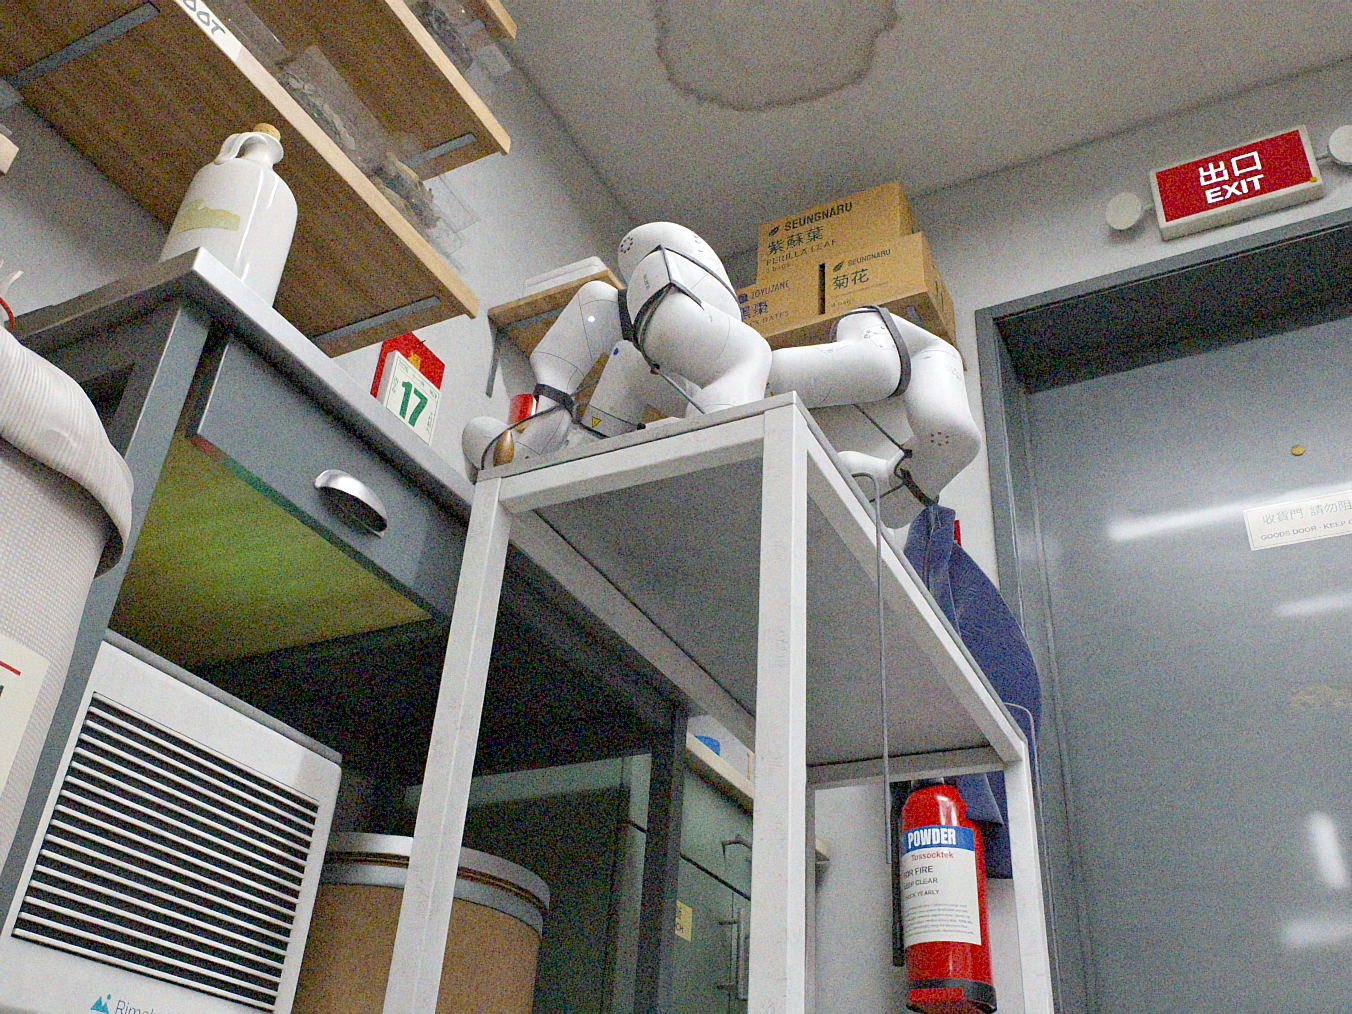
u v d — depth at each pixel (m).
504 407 2.633
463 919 1.377
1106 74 2.927
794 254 2.988
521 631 1.633
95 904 0.996
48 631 0.686
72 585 0.711
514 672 1.743
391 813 1.958
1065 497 2.863
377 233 1.862
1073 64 2.910
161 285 1.103
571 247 3.065
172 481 1.174
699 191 3.320
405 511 1.318
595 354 1.860
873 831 2.442
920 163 3.189
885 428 2.939
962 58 2.917
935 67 2.942
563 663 1.707
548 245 2.961
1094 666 2.625
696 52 2.952
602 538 1.433
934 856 2.183
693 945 1.934
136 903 1.029
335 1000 1.296
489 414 2.576
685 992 1.881
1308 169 2.688
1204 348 2.888
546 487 1.298
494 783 1.991
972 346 2.940
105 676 1.053
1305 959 2.173
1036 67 2.924
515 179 2.885
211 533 1.252
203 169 1.240
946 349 1.741
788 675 1.043
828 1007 2.308
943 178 3.226
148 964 1.031
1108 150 3.049
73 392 0.719
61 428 0.699
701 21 2.880
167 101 1.677
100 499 0.720
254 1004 1.115
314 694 1.857
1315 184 2.663
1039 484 2.913
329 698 1.866
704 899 1.998
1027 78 2.951
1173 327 2.919
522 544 1.396
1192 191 2.806
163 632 1.456
